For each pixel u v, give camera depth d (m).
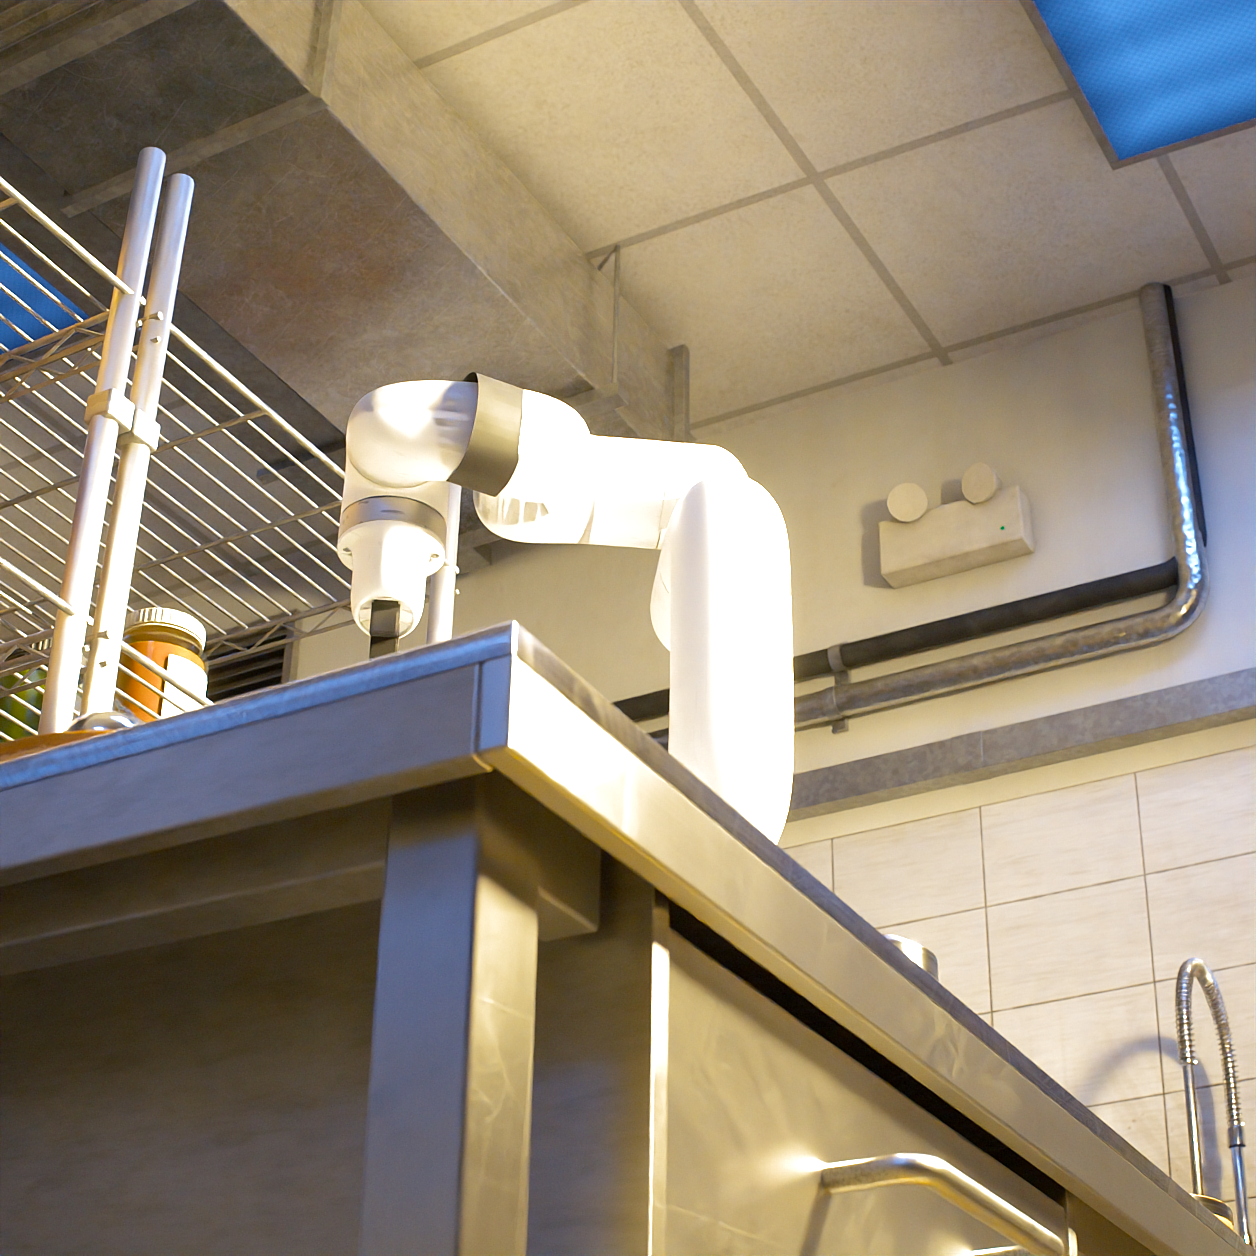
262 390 4.290
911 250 4.226
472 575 4.953
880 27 3.711
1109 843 3.874
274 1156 0.803
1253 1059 3.560
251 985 0.846
